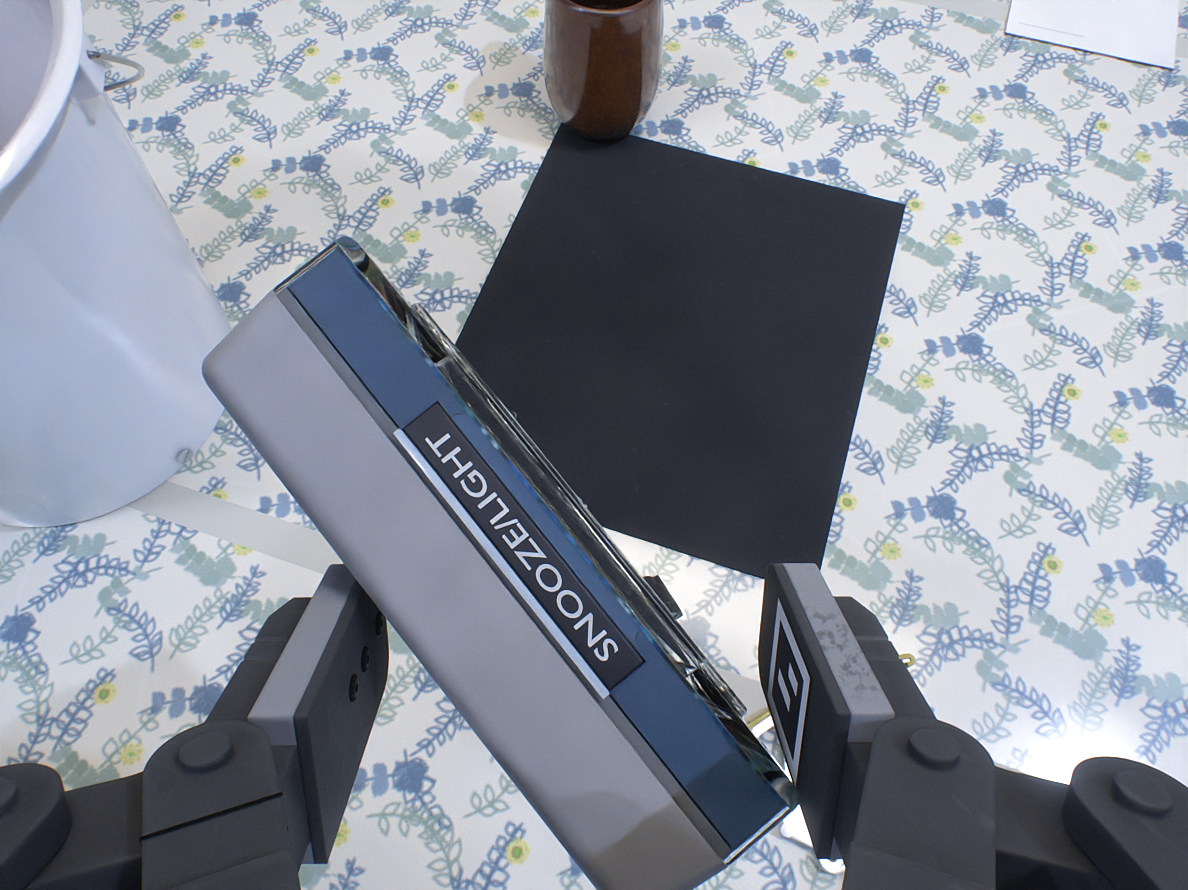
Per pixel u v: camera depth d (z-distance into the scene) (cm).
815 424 57.5
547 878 46.0
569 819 10.8
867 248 63.8
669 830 10.8
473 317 61.2
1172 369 59.5
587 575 11.0
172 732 49.2
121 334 44.8
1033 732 49.2
